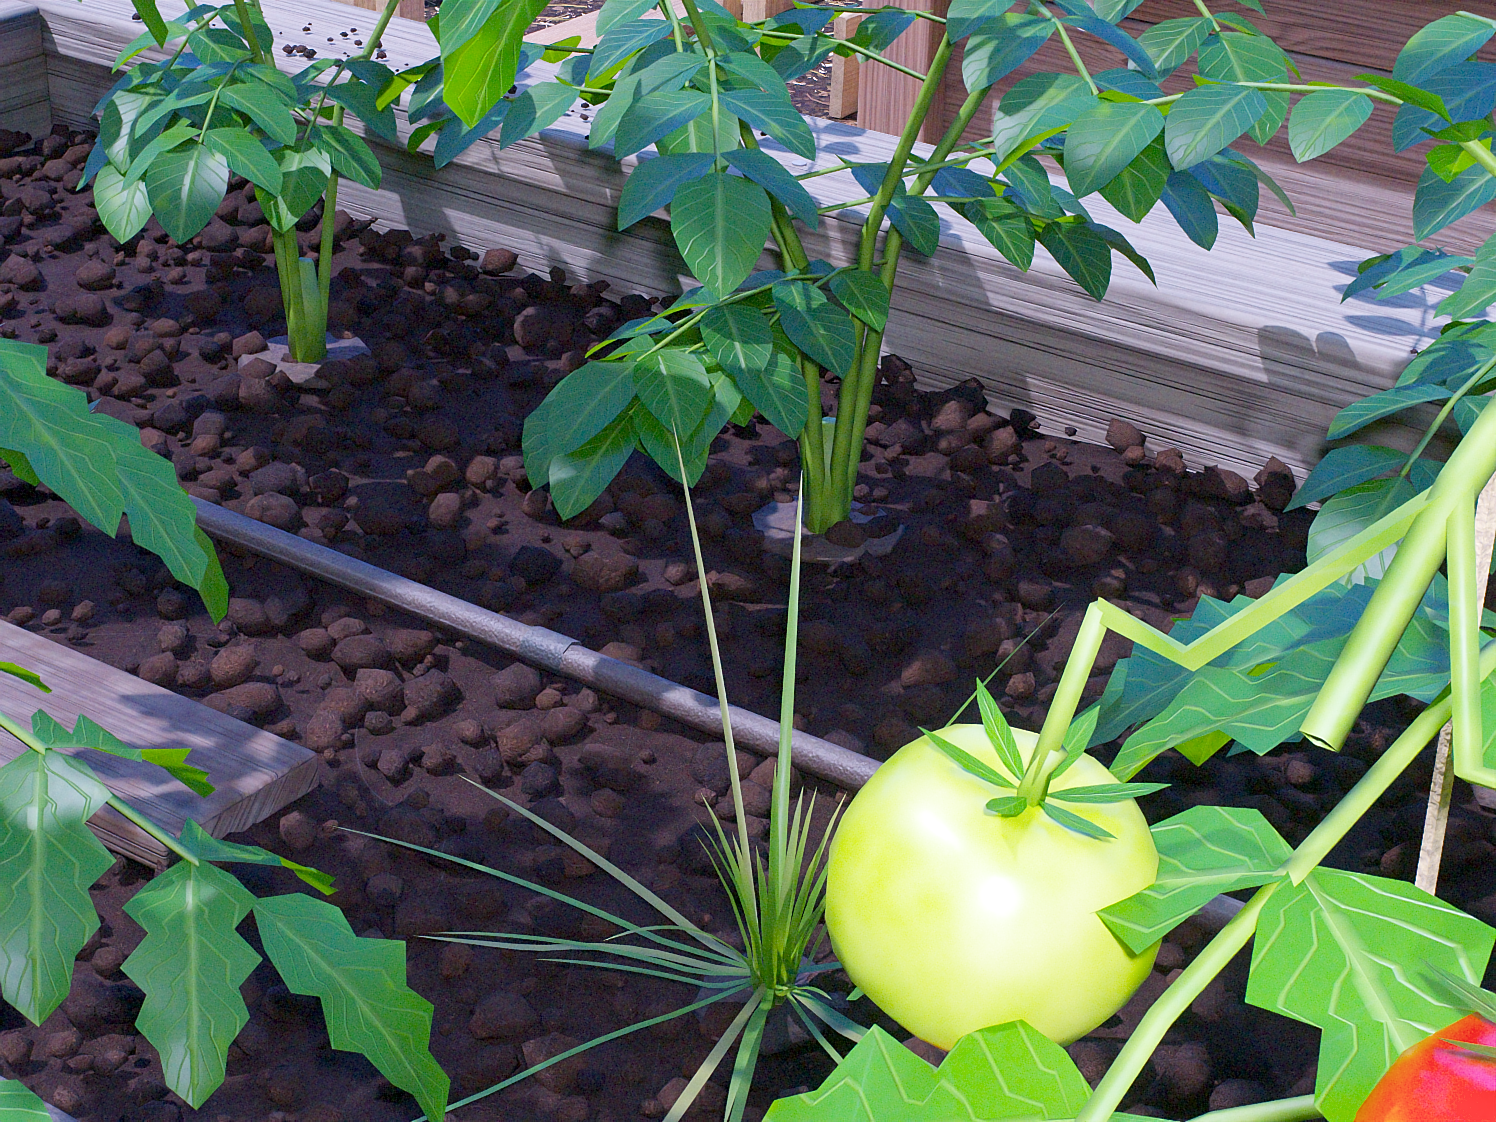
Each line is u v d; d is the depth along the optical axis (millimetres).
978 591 1344
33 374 925
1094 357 1494
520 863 1116
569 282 1708
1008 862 356
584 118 1678
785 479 1438
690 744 1198
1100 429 1510
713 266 1037
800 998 1004
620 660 1239
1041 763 365
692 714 1191
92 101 1917
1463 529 334
